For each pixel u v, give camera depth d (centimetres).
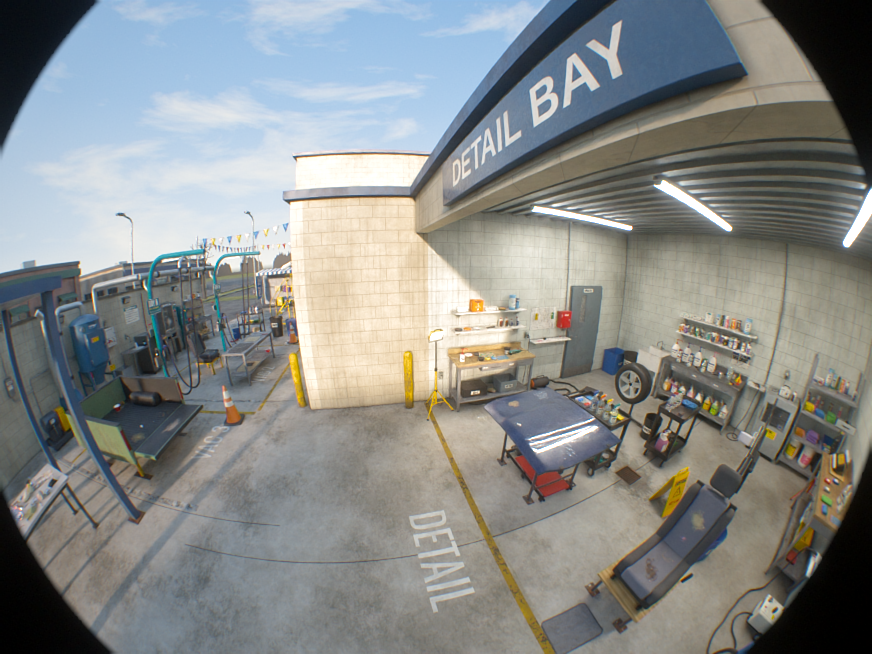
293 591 129.9
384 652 88.8
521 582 148.0
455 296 449.5
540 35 63.6
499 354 461.5
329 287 399.0
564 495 241.8
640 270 490.6
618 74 44.4
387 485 277.1
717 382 271.2
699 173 121.8
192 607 71.1
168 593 69.1
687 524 95.6
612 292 536.6
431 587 151.6
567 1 41.5
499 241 445.5
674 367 367.4
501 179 139.2
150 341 360.4
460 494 263.0
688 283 369.2
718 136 33.0
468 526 218.1
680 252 378.9
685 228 311.6
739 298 257.3
